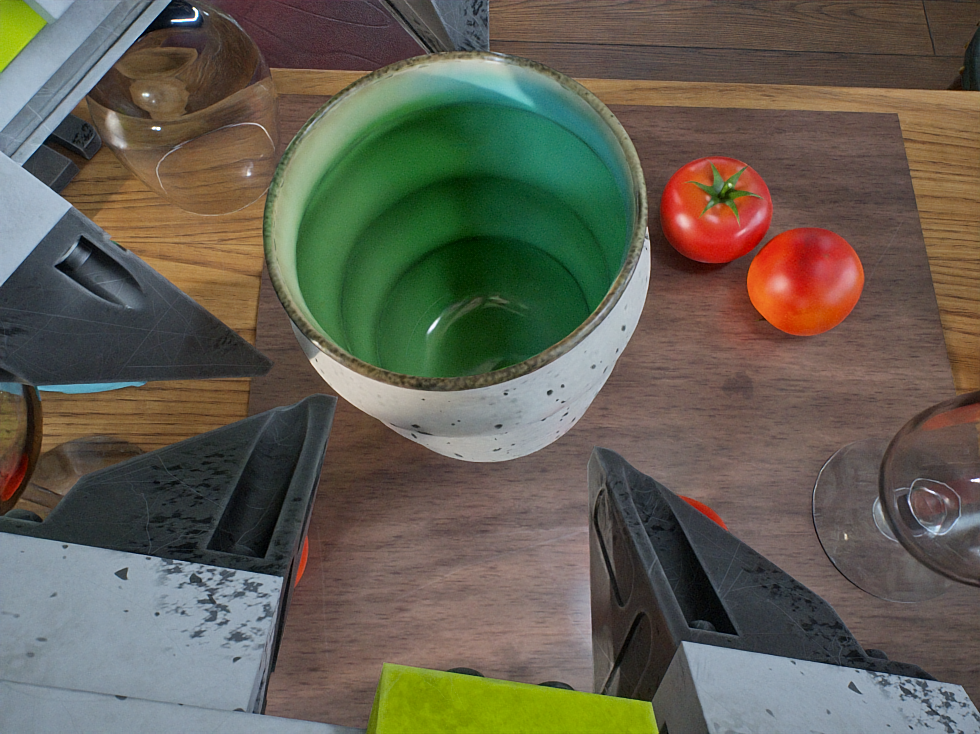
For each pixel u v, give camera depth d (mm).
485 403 176
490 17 1852
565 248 244
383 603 385
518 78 194
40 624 87
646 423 422
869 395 434
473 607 386
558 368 175
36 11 140
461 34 201
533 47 1830
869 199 476
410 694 77
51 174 442
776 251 415
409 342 272
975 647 392
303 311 176
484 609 386
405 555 393
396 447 411
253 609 96
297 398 417
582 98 186
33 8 140
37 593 91
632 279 182
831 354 441
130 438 406
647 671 117
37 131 152
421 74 196
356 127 200
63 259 149
